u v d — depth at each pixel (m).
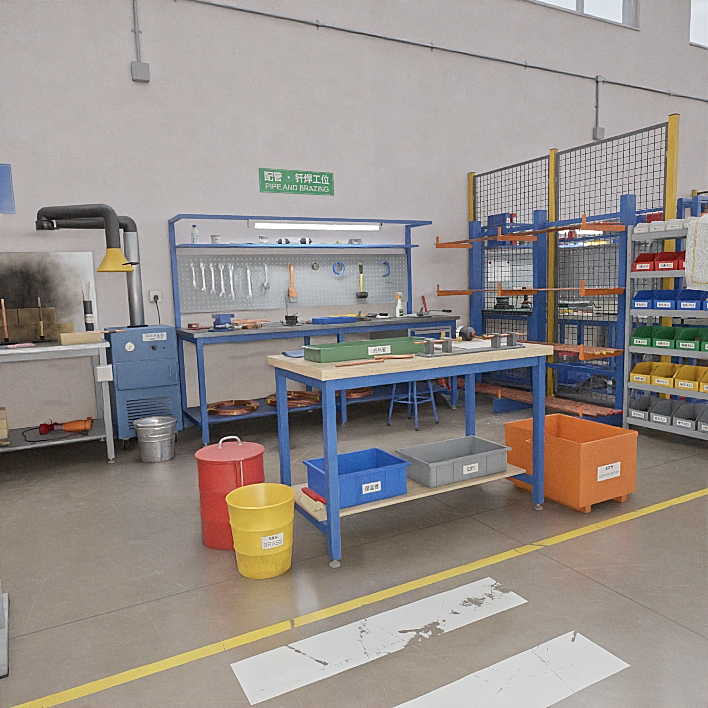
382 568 2.297
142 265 4.530
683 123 7.407
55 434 3.997
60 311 4.283
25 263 4.149
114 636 1.900
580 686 1.595
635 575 2.179
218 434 4.520
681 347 3.755
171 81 4.502
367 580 2.207
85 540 2.650
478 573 2.232
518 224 5.733
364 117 5.302
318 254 5.159
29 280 4.171
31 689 1.657
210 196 4.723
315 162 5.121
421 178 5.650
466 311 6.062
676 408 3.882
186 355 4.754
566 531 2.578
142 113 4.427
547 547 2.430
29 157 4.110
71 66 4.177
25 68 4.048
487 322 5.869
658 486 3.092
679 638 1.792
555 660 1.707
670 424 3.869
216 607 2.054
